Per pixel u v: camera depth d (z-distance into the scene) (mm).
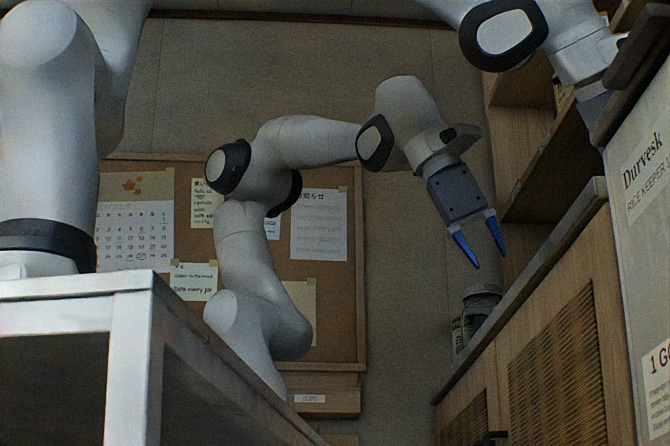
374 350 2707
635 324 798
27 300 658
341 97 3050
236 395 821
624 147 836
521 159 1943
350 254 2810
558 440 1009
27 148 926
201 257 2766
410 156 1556
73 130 942
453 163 1526
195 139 2942
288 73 3072
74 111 942
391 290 2788
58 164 927
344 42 3142
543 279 1105
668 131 738
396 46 3154
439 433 1665
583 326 951
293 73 3073
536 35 1093
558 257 1059
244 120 2984
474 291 1585
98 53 981
